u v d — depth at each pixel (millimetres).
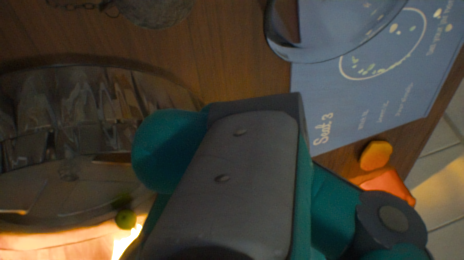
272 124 72
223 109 85
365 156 606
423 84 515
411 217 102
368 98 497
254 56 378
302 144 75
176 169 98
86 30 298
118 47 319
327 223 99
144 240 125
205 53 354
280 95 85
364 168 640
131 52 327
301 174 66
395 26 406
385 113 540
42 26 284
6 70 301
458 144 922
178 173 99
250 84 407
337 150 585
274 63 395
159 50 335
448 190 868
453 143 924
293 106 80
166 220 51
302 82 428
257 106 83
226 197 52
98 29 301
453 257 798
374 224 97
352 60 426
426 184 878
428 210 849
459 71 527
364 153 601
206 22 329
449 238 817
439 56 477
